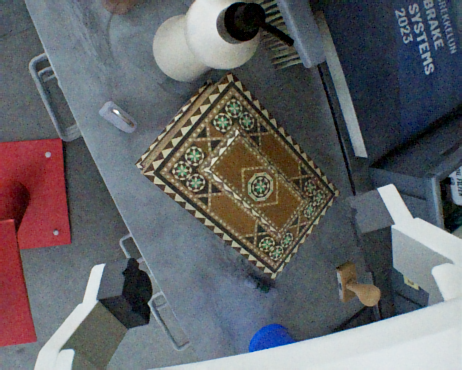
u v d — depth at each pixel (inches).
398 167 20.38
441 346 2.32
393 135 20.83
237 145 15.04
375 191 4.17
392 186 4.13
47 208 48.29
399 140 21.10
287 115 19.16
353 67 18.84
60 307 51.69
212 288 19.27
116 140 16.04
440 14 20.95
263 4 17.52
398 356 2.40
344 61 18.55
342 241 22.25
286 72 18.69
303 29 15.99
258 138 15.63
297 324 22.10
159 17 15.74
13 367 50.07
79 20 14.45
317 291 22.21
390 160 21.61
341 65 18.51
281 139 16.28
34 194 47.28
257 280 20.29
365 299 20.30
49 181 47.80
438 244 3.30
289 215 16.66
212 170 14.82
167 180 14.61
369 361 2.45
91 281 4.64
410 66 20.52
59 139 47.38
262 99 18.44
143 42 15.69
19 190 42.51
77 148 49.00
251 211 15.95
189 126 14.62
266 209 16.12
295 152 16.70
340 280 22.12
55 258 50.29
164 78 16.36
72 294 52.11
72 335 4.02
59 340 3.97
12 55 43.35
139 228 17.16
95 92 15.30
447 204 25.73
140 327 57.34
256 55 17.88
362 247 4.16
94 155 15.78
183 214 17.90
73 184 49.63
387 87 20.03
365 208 4.04
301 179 16.90
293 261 21.02
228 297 19.76
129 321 4.66
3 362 49.34
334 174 21.06
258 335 20.50
